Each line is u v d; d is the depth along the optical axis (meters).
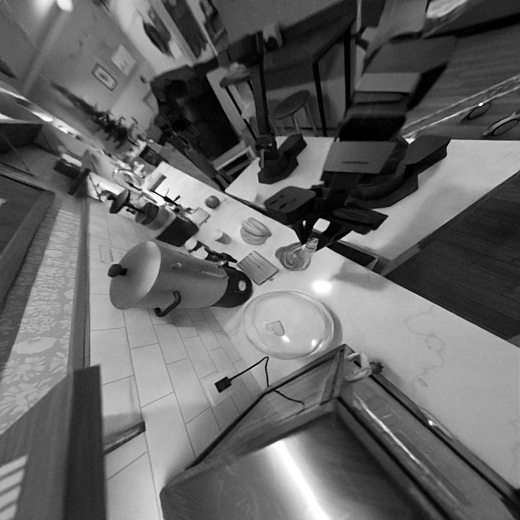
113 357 0.361
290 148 0.738
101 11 3.811
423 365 0.381
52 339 0.335
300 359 0.512
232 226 0.889
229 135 1.895
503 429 0.305
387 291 0.459
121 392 0.318
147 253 0.384
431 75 0.150
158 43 2.112
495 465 0.298
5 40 2.648
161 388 0.365
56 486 0.111
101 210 1.000
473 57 1.374
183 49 1.934
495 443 0.305
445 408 0.345
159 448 0.284
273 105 1.881
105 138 4.982
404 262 1.153
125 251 0.760
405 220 0.467
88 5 3.696
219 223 0.957
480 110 1.174
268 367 0.553
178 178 1.494
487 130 1.122
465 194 0.420
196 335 0.572
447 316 0.387
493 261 0.947
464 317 0.932
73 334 0.348
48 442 0.135
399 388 0.388
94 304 0.442
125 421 0.287
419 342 0.396
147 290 0.342
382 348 0.426
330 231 0.245
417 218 0.454
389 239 0.471
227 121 1.832
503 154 0.408
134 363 0.376
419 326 0.405
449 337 0.375
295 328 0.474
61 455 0.120
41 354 0.306
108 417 0.279
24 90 4.089
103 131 5.225
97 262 0.589
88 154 1.312
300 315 0.478
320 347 0.427
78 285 0.454
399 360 0.403
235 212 0.916
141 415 0.307
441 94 1.406
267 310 0.536
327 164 0.179
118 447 0.250
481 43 1.379
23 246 0.452
